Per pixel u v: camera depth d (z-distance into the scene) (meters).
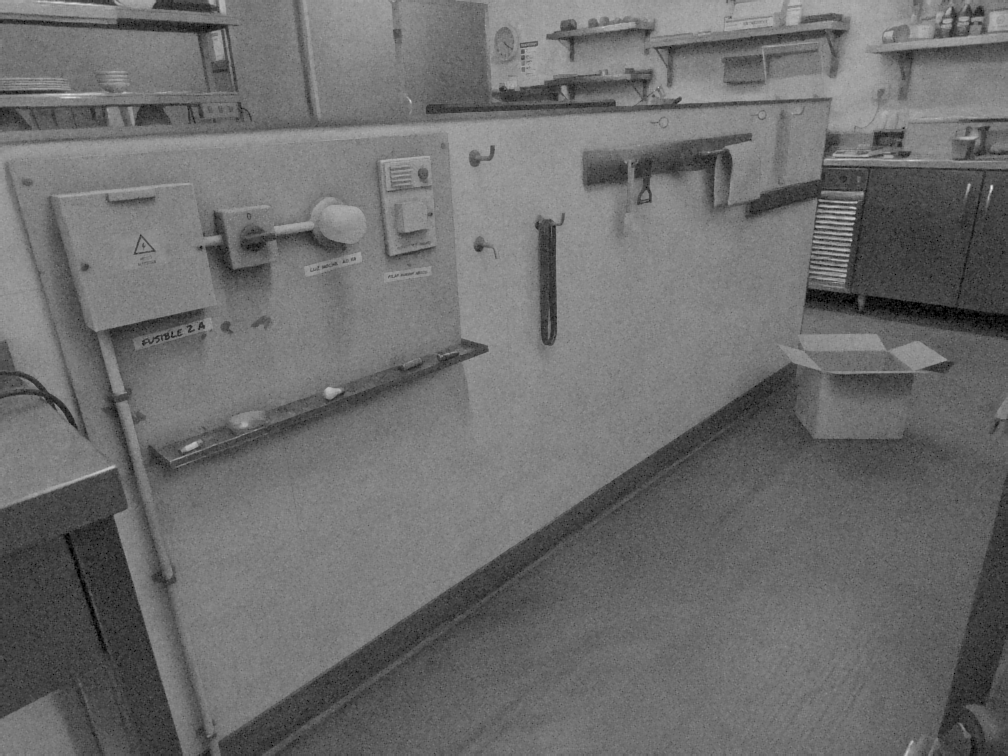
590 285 1.815
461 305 1.488
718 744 1.357
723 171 2.129
